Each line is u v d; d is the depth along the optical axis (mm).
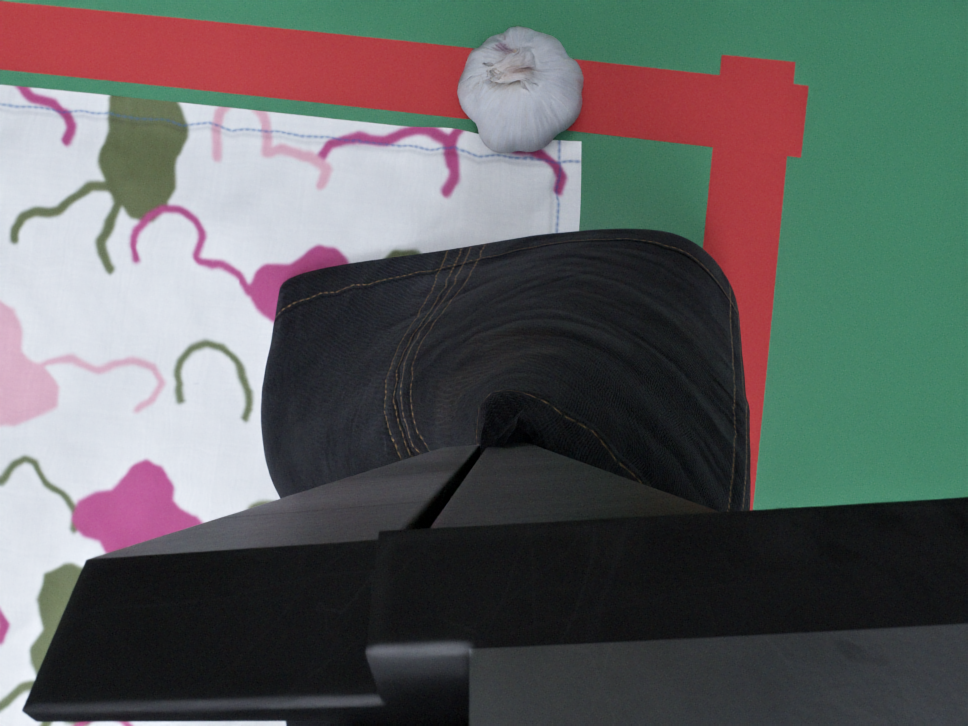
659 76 356
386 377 264
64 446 360
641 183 354
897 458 344
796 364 348
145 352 360
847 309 348
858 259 348
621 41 358
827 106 352
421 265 337
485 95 323
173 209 363
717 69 355
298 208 360
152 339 360
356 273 344
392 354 277
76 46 369
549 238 320
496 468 92
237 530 57
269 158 362
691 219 353
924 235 348
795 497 345
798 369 347
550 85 317
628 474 152
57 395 361
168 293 361
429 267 334
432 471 93
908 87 351
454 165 353
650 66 357
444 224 356
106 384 361
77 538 358
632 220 354
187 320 360
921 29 352
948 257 347
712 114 354
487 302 251
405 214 358
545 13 360
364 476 94
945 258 347
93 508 358
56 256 364
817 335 348
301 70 364
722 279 306
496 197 356
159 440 358
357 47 363
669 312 253
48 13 370
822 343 347
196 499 356
